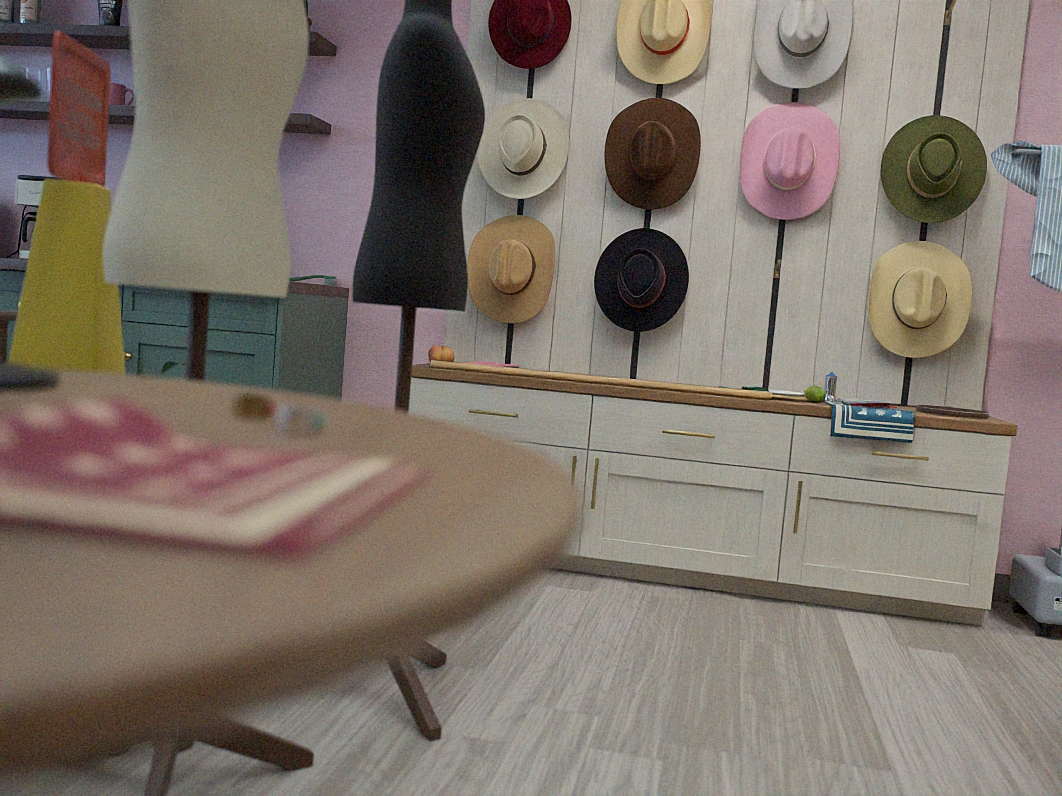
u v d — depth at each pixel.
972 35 3.442
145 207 1.489
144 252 1.484
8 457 0.506
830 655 2.785
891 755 2.141
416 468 0.656
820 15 3.421
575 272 3.766
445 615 0.382
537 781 1.885
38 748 0.260
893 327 3.509
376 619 0.347
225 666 0.297
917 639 3.006
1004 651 2.959
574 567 3.474
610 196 3.723
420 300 2.016
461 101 2.013
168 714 0.285
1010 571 3.538
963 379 3.512
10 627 0.301
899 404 3.581
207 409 0.879
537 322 3.806
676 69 3.606
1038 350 3.478
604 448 3.348
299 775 1.830
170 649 0.294
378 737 2.018
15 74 0.890
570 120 3.738
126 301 3.530
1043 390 3.482
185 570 0.376
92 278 1.878
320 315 3.724
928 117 3.480
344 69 3.925
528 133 3.627
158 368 3.529
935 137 3.377
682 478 3.302
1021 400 3.498
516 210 3.798
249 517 0.449
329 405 0.995
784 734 2.206
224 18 1.486
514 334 3.827
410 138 2.006
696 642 2.800
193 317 1.640
